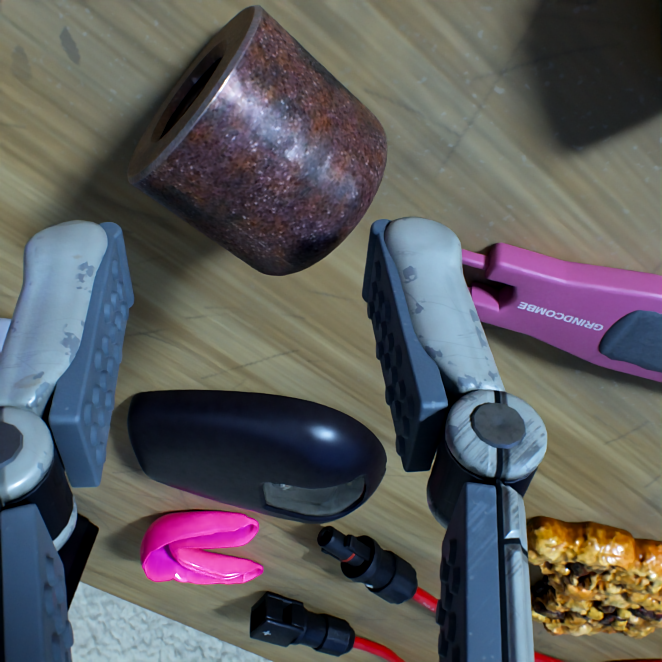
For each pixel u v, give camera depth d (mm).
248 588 380
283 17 138
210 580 349
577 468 241
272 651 461
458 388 91
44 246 102
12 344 91
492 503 80
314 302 199
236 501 265
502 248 169
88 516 341
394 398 103
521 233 169
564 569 275
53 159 175
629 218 160
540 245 170
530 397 216
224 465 245
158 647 477
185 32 143
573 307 173
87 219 188
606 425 220
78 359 90
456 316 98
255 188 122
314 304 199
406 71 142
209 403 236
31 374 86
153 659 471
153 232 188
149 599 422
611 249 168
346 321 203
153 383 243
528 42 134
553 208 162
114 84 155
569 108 143
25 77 158
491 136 150
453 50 137
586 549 261
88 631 452
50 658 68
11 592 70
